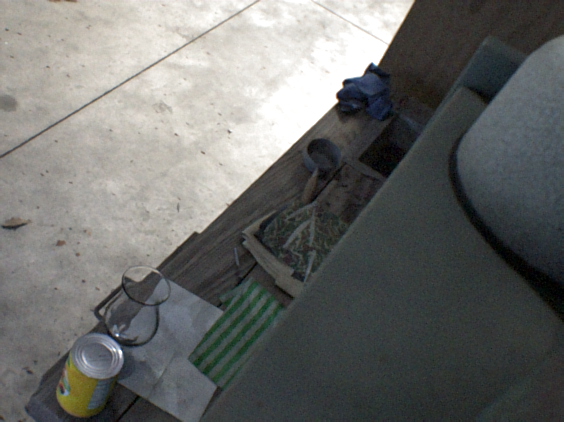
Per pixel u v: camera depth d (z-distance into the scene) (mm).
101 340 1124
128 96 3221
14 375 2148
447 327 353
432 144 461
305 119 3475
